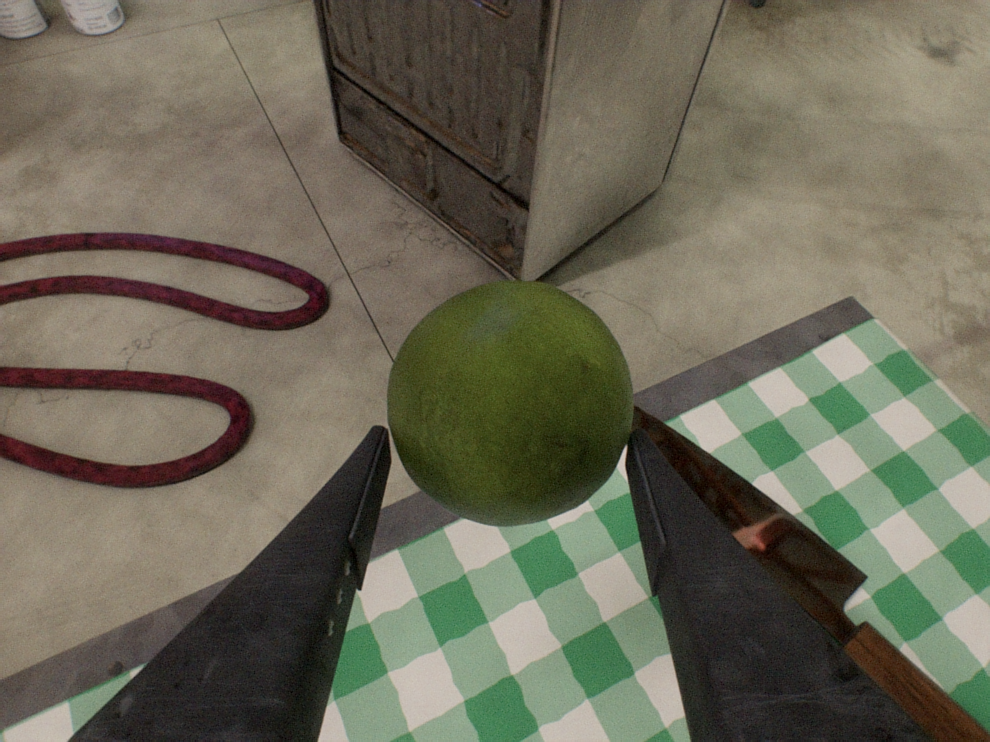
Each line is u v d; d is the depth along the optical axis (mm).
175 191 1745
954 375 1533
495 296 166
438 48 1270
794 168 1919
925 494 415
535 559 381
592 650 354
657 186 1771
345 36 1485
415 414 161
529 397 151
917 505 411
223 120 1915
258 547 1235
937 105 2133
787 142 1984
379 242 1677
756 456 425
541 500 162
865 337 476
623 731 334
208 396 1380
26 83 1971
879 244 1762
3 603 1157
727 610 126
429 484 168
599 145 1371
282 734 105
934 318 1627
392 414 172
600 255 1689
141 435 1350
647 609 367
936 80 2214
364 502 157
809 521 401
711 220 1780
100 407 1381
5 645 1120
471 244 1617
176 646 118
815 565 378
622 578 377
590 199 1511
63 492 1275
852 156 1963
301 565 136
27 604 1158
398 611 361
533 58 1104
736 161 1923
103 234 1613
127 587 1183
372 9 1350
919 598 379
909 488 416
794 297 1642
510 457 153
